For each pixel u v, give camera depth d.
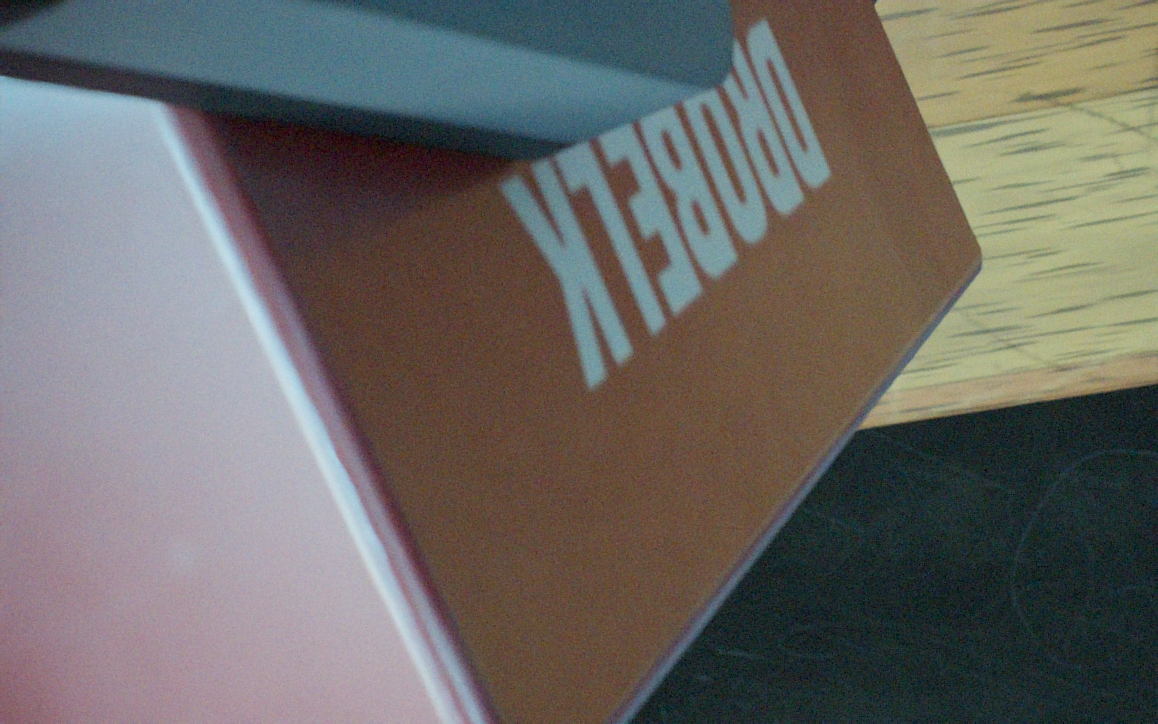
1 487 0.086
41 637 0.087
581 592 0.093
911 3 0.446
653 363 0.105
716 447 0.107
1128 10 0.440
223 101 0.081
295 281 0.083
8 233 0.083
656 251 0.108
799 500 0.113
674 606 0.098
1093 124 0.449
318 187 0.086
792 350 0.118
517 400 0.094
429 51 0.082
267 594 0.084
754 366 0.114
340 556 0.083
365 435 0.083
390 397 0.086
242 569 0.084
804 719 1.505
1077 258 0.459
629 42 0.092
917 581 1.459
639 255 0.107
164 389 0.083
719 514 0.105
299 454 0.083
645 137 0.111
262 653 0.085
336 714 0.085
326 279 0.084
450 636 0.084
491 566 0.088
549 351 0.097
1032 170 0.454
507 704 0.085
